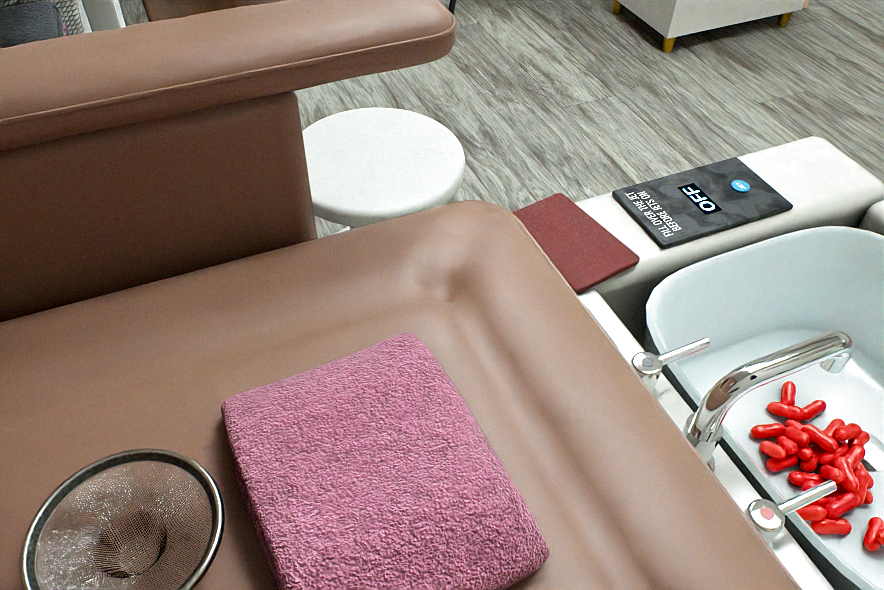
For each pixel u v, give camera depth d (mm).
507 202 1578
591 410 534
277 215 687
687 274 873
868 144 1740
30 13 1420
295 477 452
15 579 444
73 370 556
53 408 538
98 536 444
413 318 591
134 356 567
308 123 1776
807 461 873
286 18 592
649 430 529
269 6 611
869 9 2227
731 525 484
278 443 469
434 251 652
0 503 479
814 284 975
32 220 593
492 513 434
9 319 647
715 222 922
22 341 572
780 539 642
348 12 599
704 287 902
